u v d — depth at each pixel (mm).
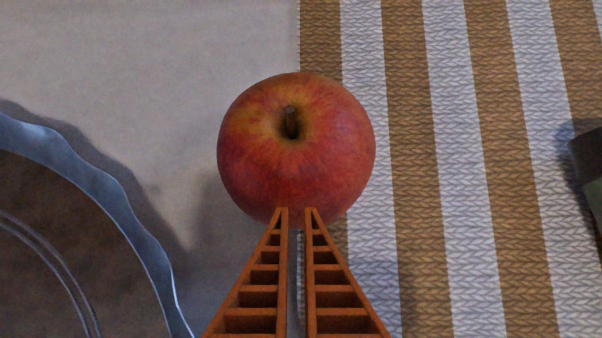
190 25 291
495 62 264
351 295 134
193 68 282
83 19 298
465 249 234
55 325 238
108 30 294
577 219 235
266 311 127
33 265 248
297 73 204
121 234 250
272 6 291
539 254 231
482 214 239
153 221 254
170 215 255
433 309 226
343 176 190
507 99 257
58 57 291
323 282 144
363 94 264
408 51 270
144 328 235
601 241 231
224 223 251
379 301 229
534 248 232
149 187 261
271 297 135
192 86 278
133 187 261
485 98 258
